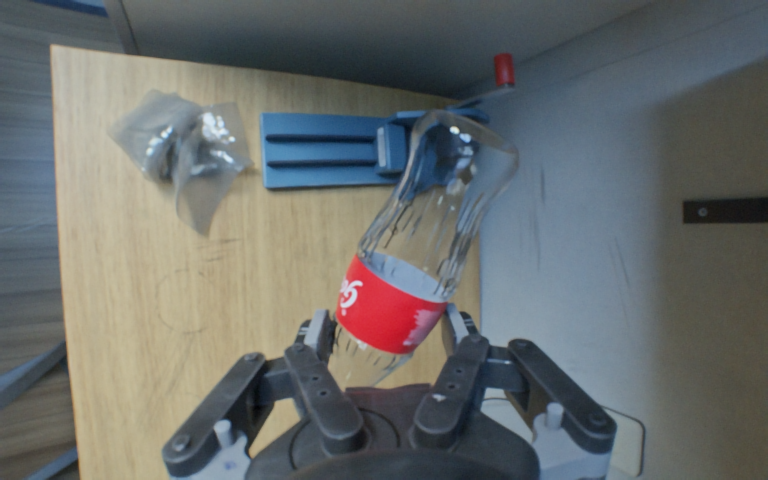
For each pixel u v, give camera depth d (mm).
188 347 426
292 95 477
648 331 405
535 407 128
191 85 416
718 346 341
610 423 102
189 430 106
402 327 165
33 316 956
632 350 422
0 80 905
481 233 659
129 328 394
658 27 373
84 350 372
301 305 495
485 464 70
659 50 374
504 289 615
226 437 108
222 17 396
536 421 116
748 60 310
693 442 362
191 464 97
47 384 975
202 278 433
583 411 108
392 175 534
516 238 587
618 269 437
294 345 153
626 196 423
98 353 379
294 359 145
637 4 378
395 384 569
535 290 557
